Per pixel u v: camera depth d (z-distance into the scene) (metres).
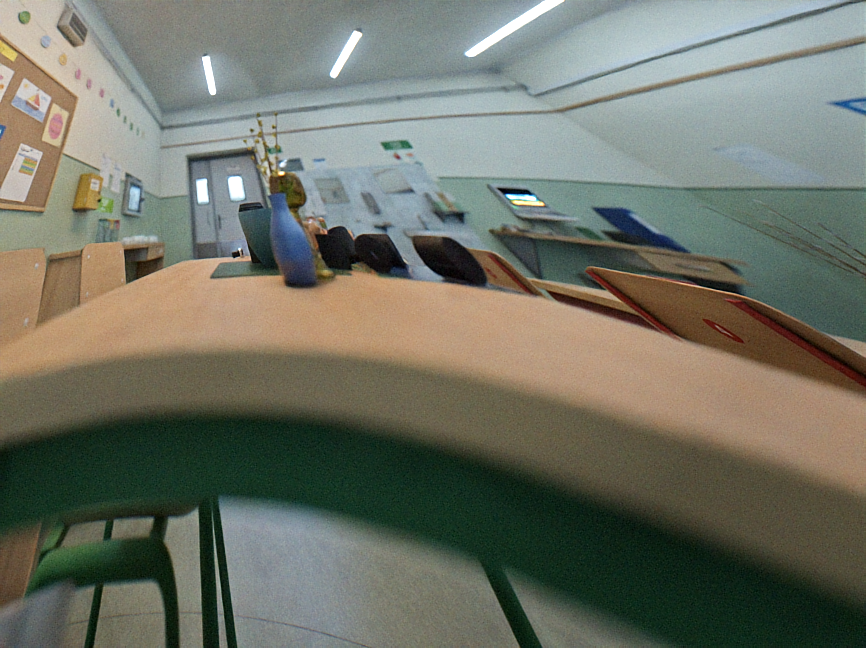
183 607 1.060
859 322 3.045
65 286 1.558
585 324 0.361
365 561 1.146
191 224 4.092
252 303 0.321
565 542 0.199
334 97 4.729
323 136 4.313
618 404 0.194
